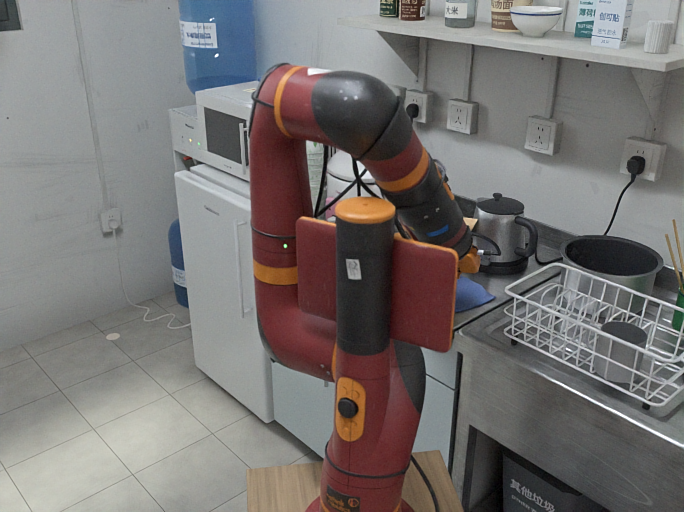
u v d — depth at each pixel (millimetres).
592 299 1532
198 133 2523
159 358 2817
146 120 2959
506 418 1461
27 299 2866
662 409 1260
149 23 2827
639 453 1235
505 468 1687
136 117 2924
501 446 1656
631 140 1605
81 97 2741
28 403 2551
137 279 3189
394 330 1009
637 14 1545
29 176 2706
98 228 2975
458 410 1594
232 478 2203
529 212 1922
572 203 1811
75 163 2813
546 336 1485
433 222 1102
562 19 1668
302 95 940
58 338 2954
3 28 2496
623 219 1716
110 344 2912
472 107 1925
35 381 2675
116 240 2998
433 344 985
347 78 908
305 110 938
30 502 2111
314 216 1154
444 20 1876
